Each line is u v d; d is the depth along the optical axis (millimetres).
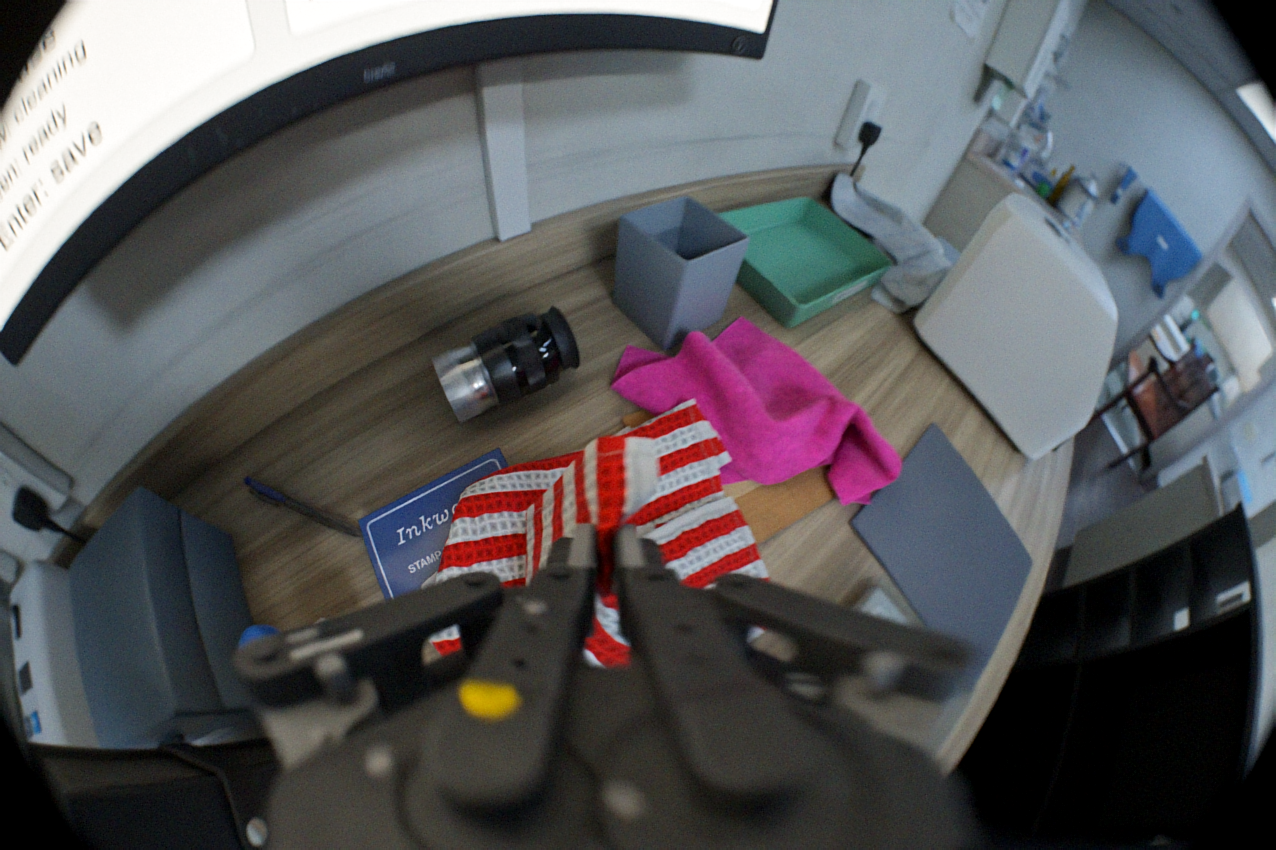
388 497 242
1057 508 297
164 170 56
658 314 309
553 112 246
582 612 83
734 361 330
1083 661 356
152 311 124
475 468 244
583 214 333
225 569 170
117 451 134
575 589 78
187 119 51
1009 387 303
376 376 291
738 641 77
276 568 197
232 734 114
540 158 275
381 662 50
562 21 125
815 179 500
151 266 108
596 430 289
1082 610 432
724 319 364
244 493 218
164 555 112
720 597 79
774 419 262
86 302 70
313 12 59
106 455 123
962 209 1002
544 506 181
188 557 135
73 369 74
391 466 254
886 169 650
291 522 217
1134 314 1170
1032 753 472
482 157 244
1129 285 1138
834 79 362
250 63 57
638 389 293
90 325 79
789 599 73
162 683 65
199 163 68
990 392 326
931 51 381
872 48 334
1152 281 924
